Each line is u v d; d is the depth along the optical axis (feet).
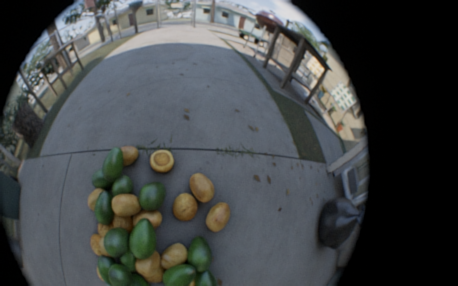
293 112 1.858
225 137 1.458
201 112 1.608
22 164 1.350
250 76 2.232
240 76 2.156
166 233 1.070
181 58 2.433
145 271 0.687
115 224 0.981
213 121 1.550
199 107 1.646
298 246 0.882
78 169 1.296
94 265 0.859
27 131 1.161
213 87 1.869
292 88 2.517
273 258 0.895
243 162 1.337
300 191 1.179
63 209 1.068
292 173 1.284
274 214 1.099
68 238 0.927
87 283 0.723
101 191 1.051
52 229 0.913
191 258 0.809
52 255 0.727
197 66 2.219
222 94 1.797
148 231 0.786
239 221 1.100
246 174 1.283
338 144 1.804
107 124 1.564
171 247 0.909
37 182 1.171
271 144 1.449
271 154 1.390
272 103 1.850
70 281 0.644
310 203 1.092
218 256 0.977
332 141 1.757
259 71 2.513
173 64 2.259
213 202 1.179
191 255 0.826
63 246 0.859
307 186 1.199
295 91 2.469
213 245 1.023
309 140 1.571
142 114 1.602
